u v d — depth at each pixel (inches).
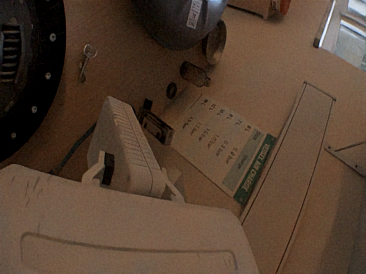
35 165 11.03
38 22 8.10
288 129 16.17
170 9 11.98
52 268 2.86
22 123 8.99
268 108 19.84
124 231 4.25
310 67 23.09
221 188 15.56
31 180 3.66
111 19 11.99
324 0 36.36
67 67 10.79
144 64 16.03
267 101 20.39
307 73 22.47
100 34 11.80
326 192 14.32
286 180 13.72
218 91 21.89
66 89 11.27
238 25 30.13
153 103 18.86
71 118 12.31
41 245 3.01
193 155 17.48
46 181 3.90
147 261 4.11
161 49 16.93
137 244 4.19
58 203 3.74
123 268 3.70
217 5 15.75
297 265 11.88
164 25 12.64
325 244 12.24
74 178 14.23
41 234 3.07
